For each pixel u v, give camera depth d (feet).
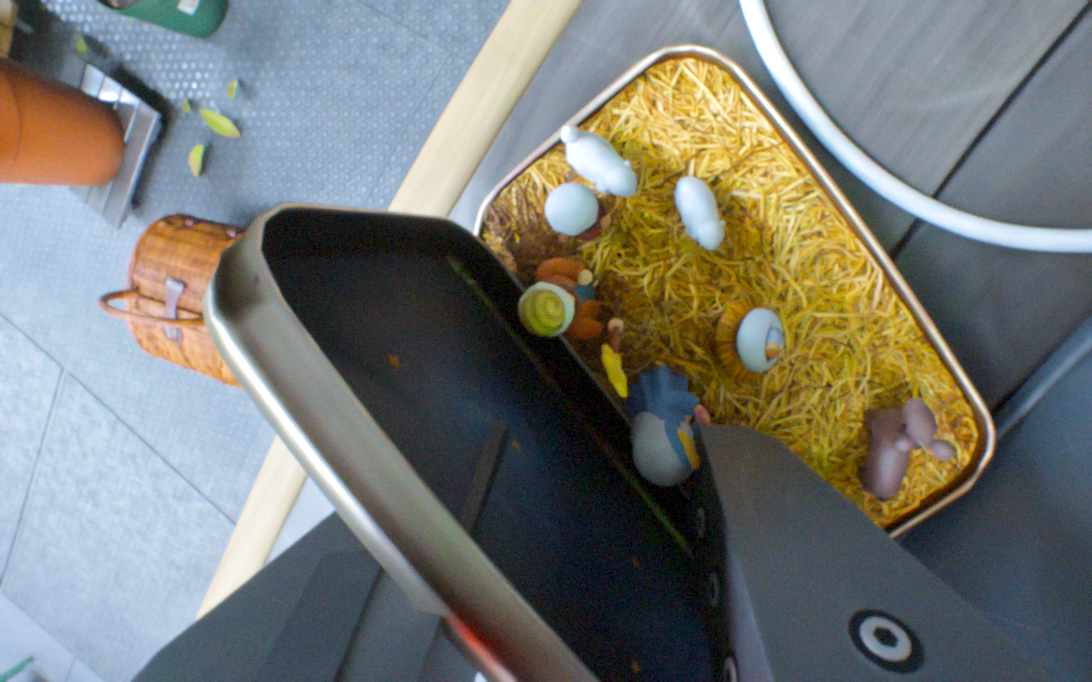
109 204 3.985
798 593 0.187
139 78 4.005
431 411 0.281
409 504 0.182
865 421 0.418
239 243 0.197
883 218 0.432
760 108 0.391
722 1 0.426
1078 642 0.269
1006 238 0.394
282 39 3.654
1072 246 0.384
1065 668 0.267
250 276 0.185
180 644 0.173
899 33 0.398
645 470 0.309
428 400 0.286
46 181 3.484
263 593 0.197
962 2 0.383
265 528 0.659
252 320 0.183
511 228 0.443
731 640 0.207
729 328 0.399
